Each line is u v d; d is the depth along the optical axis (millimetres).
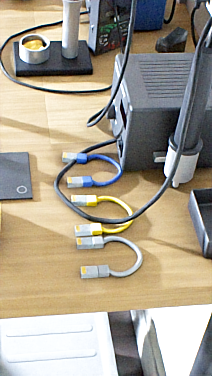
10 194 810
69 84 978
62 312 735
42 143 883
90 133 902
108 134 903
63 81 983
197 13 1099
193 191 794
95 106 944
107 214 798
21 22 1092
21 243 760
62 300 718
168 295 734
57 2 1143
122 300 731
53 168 850
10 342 1390
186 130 685
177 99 788
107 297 723
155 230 784
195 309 1196
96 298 722
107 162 863
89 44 1030
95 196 806
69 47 989
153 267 744
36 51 974
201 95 706
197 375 963
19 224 781
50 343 1392
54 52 1013
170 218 798
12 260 742
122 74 751
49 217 790
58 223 784
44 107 938
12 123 910
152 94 792
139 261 742
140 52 1046
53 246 759
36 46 992
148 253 758
